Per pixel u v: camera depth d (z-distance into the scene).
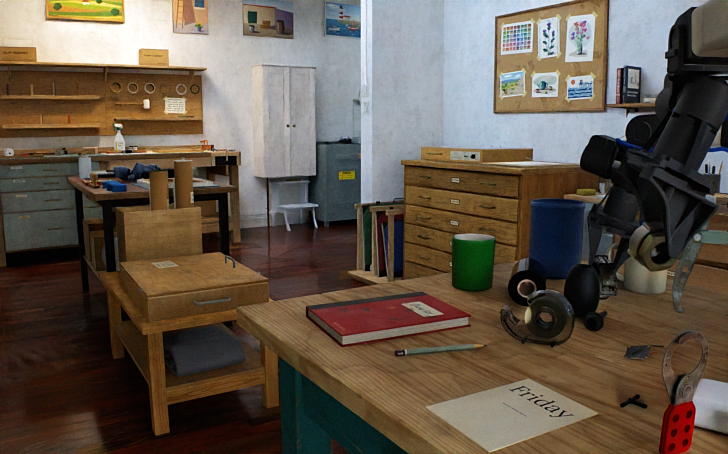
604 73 3.281
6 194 4.473
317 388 0.882
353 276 4.224
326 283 4.094
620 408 0.613
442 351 0.782
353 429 0.798
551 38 3.582
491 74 4.063
